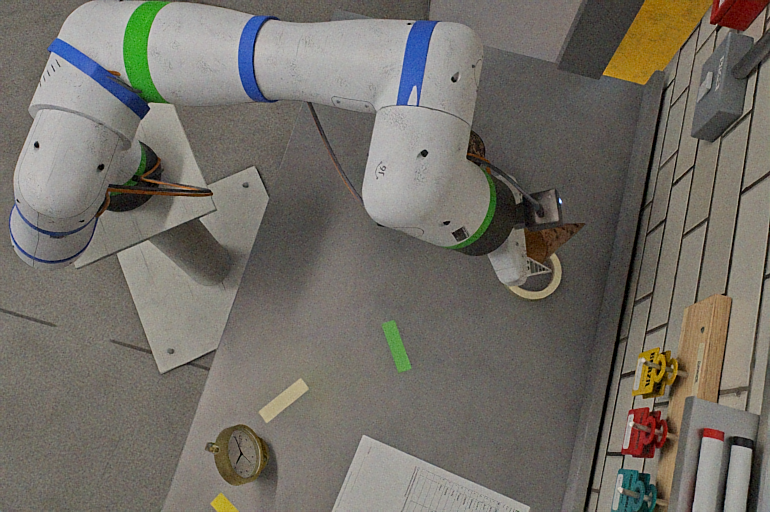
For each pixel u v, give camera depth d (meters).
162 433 2.053
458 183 0.749
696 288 0.927
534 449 1.204
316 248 1.301
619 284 1.224
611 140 1.366
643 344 1.080
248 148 2.307
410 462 1.195
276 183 1.337
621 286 1.223
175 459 2.033
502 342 1.255
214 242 1.984
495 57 1.415
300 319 1.264
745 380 0.728
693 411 0.641
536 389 1.232
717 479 0.618
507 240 0.888
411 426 1.213
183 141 1.483
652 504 0.778
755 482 0.622
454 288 1.282
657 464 0.899
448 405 1.224
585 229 1.315
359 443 1.203
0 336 2.130
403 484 1.185
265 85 0.823
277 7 2.457
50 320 2.144
